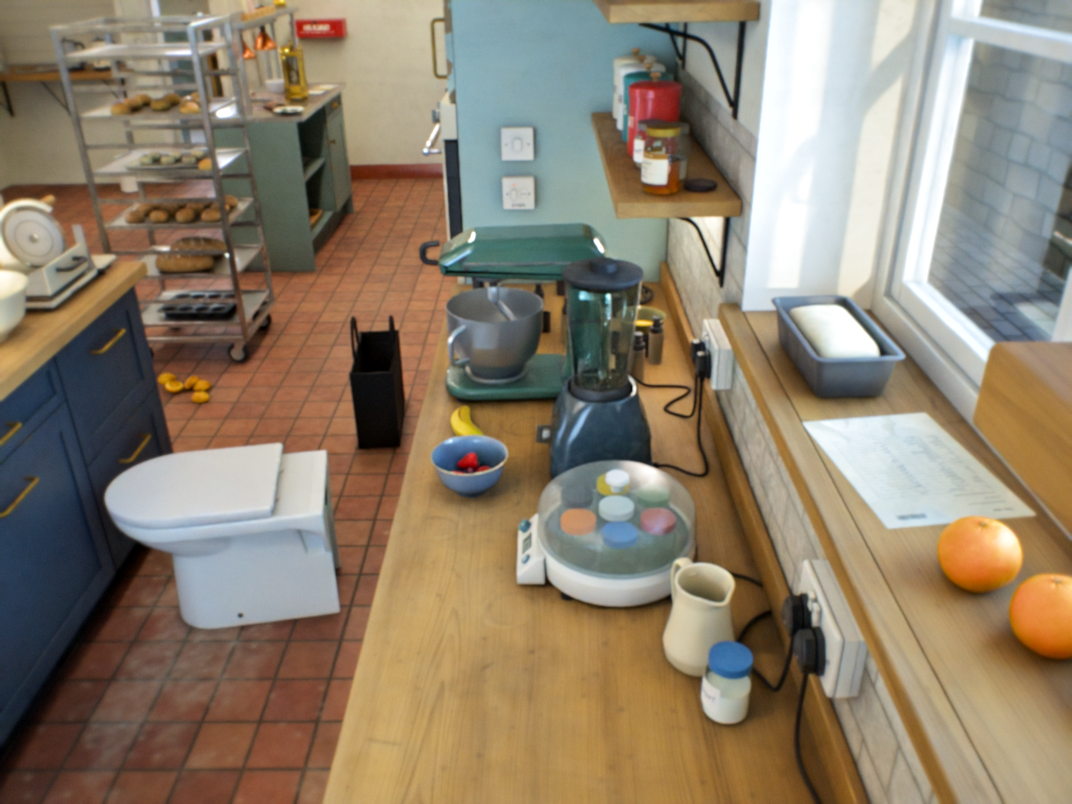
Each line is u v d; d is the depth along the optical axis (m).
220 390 4.095
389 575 1.450
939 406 1.277
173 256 4.187
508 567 1.462
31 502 2.297
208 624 2.676
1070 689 0.803
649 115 1.857
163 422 3.077
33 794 2.174
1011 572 0.891
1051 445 0.229
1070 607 0.802
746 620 1.340
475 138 2.455
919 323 1.423
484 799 1.072
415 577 1.444
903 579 0.942
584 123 2.433
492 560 1.480
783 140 1.473
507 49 2.349
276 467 2.639
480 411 1.940
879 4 1.378
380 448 3.605
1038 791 0.709
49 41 7.363
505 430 1.864
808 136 1.470
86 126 7.422
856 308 1.421
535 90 2.396
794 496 1.284
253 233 5.417
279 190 5.295
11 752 2.288
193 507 2.462
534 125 2.437
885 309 1.533
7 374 2.152
